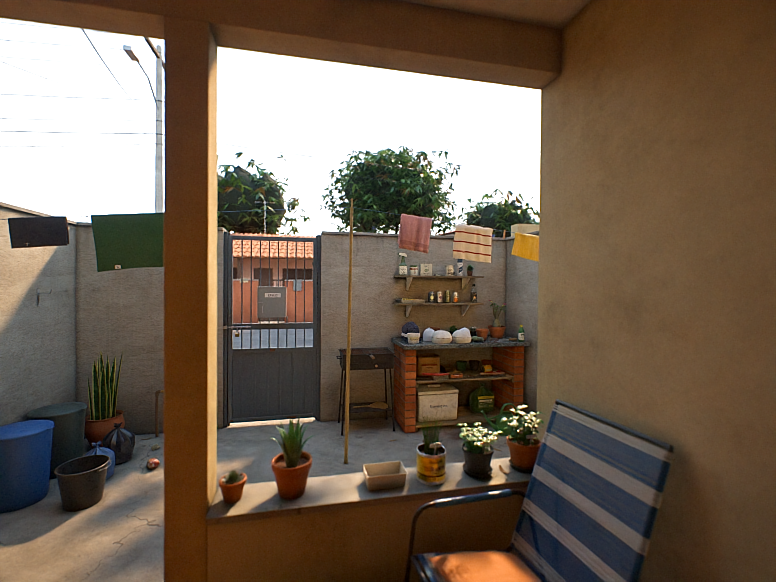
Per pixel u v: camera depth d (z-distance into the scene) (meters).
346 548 1.486
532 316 3.807
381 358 3.642
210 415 1.423
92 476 2.377
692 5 1.118
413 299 3.922
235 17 1.390
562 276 1.673
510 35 1.630
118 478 2.744
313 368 3.893
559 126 1.698
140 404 3.525
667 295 1.190
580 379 1.561
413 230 2.790
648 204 1.258
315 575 1.461
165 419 1.353
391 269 4.026
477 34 1.597
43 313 2.975
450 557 1.323
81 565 1.904
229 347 3.715
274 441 3.403
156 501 2.462
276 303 3.702
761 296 0.946
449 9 1.569
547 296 1.775
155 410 3.477
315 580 1.462
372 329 3.990
